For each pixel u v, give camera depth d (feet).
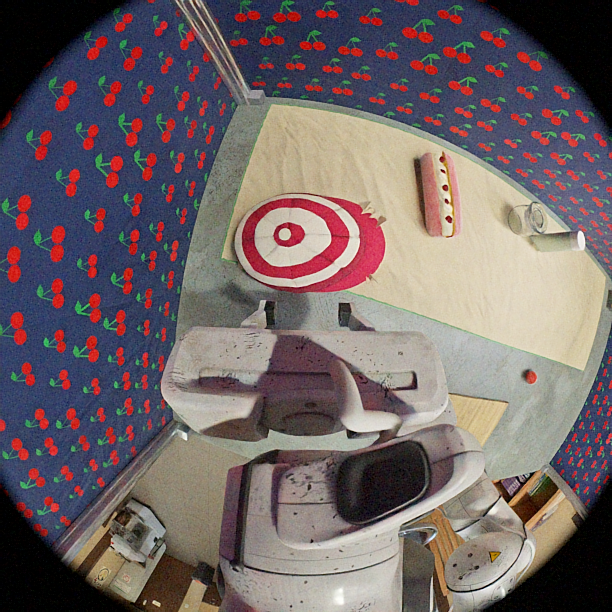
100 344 0.778
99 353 0.776
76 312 0.614
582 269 1.055
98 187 0.556
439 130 1.027
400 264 1.269
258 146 1.229
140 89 0.475
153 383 1.280
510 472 1.442
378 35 0.476
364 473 0.190
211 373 0.448
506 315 1.236
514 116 0.552
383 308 1.320
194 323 1.448
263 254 0.998
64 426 0.524
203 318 1.436
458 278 1.242
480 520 0.620
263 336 0.527
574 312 1.131
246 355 0.482
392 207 1.221
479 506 0.675
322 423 0.411
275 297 1.369
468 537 0.617
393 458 0.180
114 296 0.829
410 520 0.165
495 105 0.572
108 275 0.762
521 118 0.529
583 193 0.588
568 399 1.249
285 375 0.456
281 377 0.452
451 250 1.221
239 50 0.690
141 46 0.310
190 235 1.338
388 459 0.183
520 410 1.328
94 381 0.746
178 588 5.167
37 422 0.373
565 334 1.175
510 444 1.387
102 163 0.522
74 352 0.618
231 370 0.457
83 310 0.651
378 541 0.170
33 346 0.401
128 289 0.917
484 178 1.108
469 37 0.271
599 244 0.798
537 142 0.593
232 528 0.194
